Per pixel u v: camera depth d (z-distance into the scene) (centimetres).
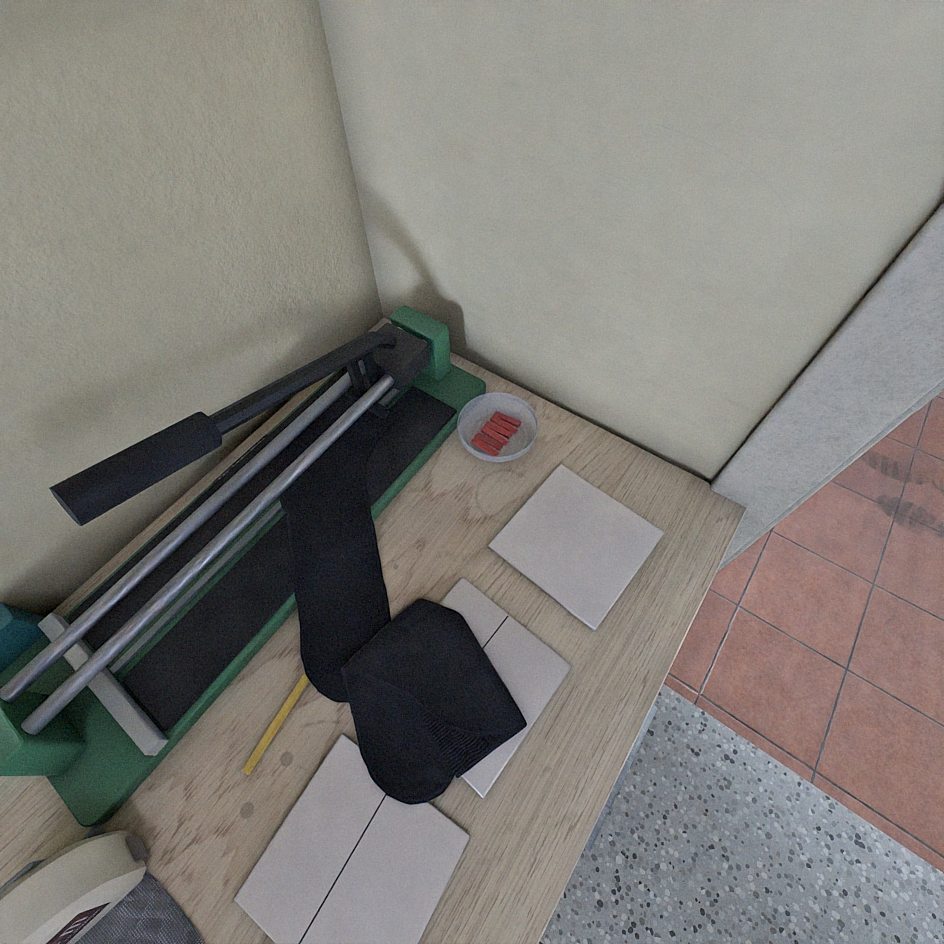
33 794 35.3
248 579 41.3
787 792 102.7
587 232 36.1
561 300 42.1
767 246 29.5
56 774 34.1
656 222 32.5
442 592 41.7
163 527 44.7
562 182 34.5
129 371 38.3
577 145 32.1
